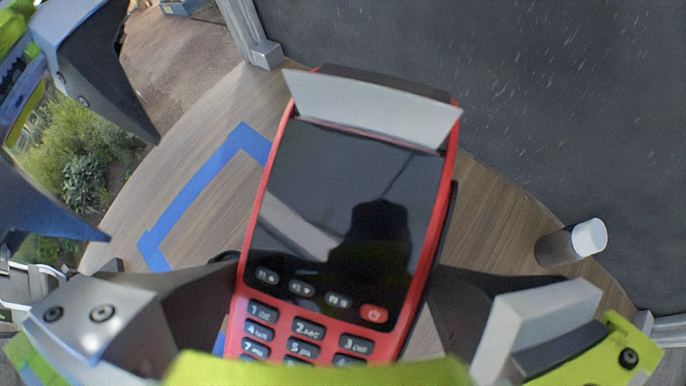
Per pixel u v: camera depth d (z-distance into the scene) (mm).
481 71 182
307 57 335
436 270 89
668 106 51
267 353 92
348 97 76
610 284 202
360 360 88
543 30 111
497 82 180
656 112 66
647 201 112
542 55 128
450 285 77
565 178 199
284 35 320
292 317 92
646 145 91
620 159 126
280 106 332
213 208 285
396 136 92
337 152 94
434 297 89
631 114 92
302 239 93
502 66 163
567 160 182
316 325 90
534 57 135
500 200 259
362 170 93
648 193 107
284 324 93
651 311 142
